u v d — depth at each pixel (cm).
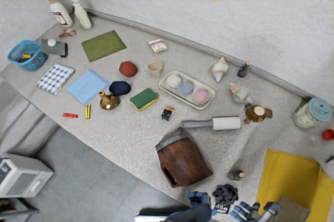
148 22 91.5
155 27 92.6
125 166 67.5
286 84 74.8
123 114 76.5
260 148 67.4
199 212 30.7
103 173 151.6
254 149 67.4
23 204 129.8
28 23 90.9
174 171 56.3
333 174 59.7
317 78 62.9
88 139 72.6
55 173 152.5
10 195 109.3
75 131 74.4
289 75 71.4
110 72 86.1
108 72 86.2
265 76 78.7
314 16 43.7
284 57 65.2
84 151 160.6
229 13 62.0
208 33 77.5
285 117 72.0
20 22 86.1
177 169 55.5
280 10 49.3
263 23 57.7
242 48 74.4
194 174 53.9
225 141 69.5
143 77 83.7
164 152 57.8
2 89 100.1
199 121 73.6
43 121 149.5
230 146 68.6
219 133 71.0
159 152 59.6
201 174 54.1
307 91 72.2
